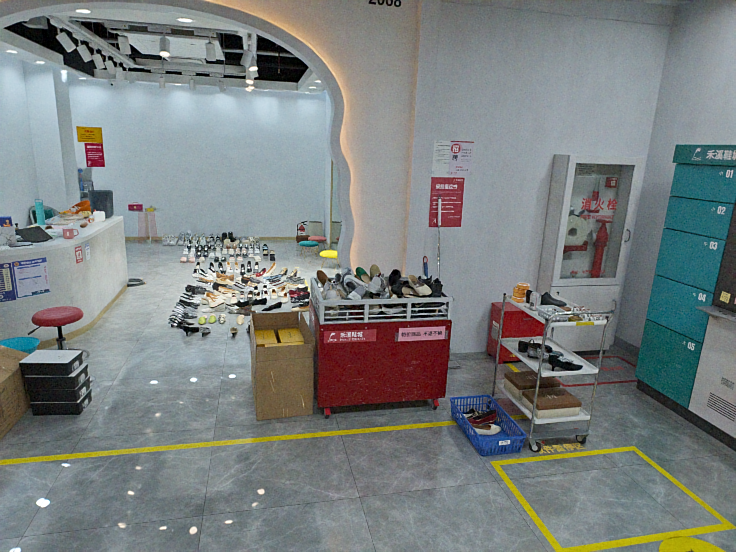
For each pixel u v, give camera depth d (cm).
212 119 877.6
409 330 329.9
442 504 259.2
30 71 669.7
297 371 329.1
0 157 604.5
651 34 415.5
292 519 244.7
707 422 336.4
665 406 370.9
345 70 375.2
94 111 835.1
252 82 629.8
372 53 376.3
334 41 368.3
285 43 355.2
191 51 608.8
